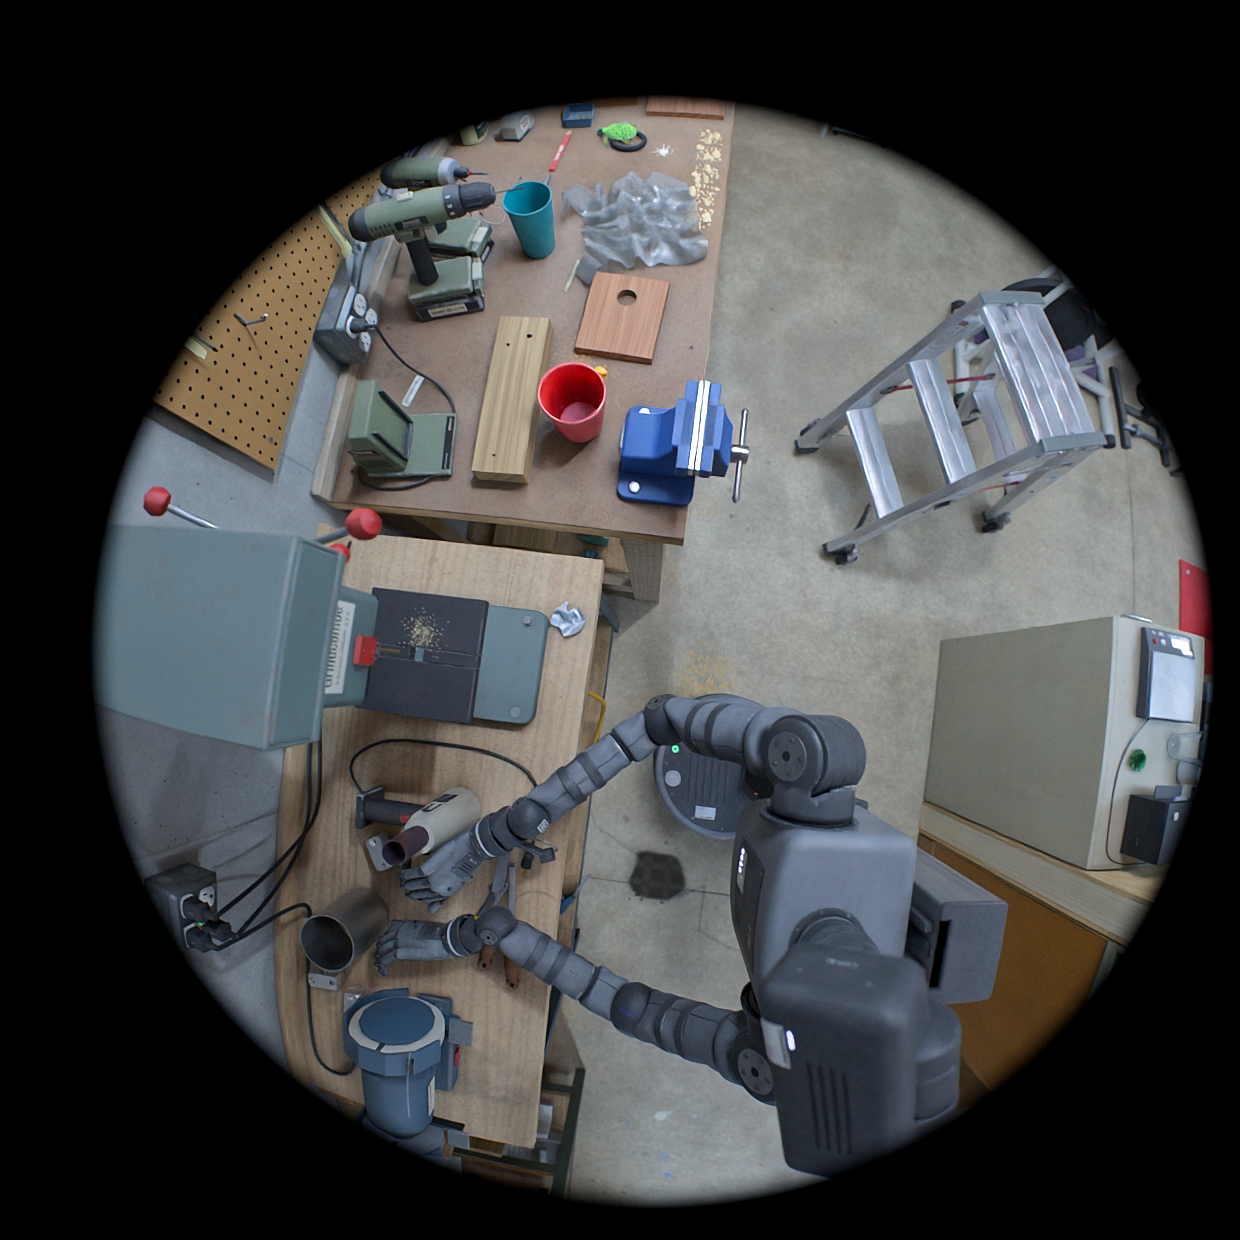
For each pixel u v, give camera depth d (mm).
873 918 465
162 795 548
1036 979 993
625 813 1678
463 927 730
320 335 705
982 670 1445
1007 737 1290
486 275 848
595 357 837
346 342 731
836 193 1818
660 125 872
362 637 422
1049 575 1721
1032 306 999
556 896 834
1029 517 1734
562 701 853
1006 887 1186
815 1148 272
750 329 1777
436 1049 659
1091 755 988
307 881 836
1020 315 997
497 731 851
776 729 537
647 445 751
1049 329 995
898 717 1694
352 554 869
